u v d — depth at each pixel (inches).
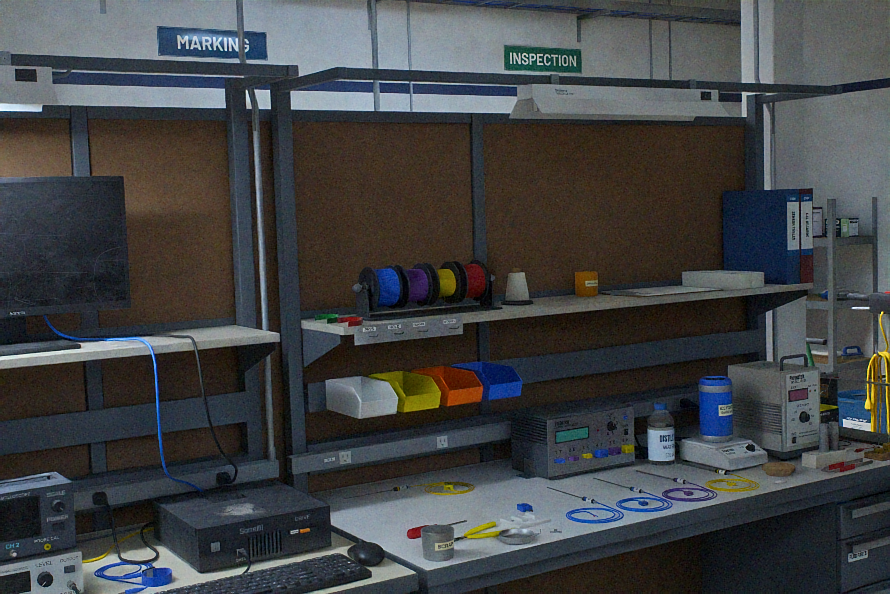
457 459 130.36
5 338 99.30
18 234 97.88
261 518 96.73
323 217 120.00
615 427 125.25
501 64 276.64
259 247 112.44
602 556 105.39
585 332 139.42
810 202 142.71
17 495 87.72
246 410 112.78
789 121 152.86
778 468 120.18
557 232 136.45
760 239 144.36
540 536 101.59
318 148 119.33
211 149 113.18
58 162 105.48
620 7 281.62
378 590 90.86
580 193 138.02
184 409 109.42
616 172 140.85
